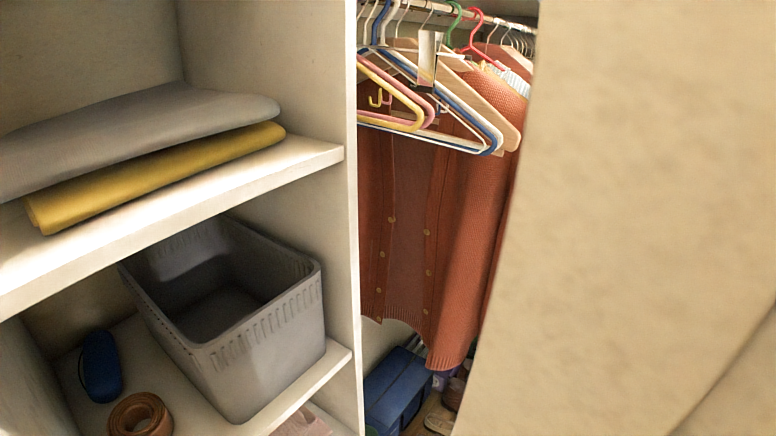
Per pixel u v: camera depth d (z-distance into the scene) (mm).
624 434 91
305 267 509
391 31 1006
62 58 385
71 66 401
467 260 650
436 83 479
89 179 247
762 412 61
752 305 57
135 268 522
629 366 85
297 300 453
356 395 635
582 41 70
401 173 736
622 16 61
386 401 1454
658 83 61
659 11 55
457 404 1591
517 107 514
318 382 510
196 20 477
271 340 434
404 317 936
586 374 97
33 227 227
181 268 601
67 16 368
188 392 470
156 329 468
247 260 616
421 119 384
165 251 563
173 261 583
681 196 65
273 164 344
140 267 530
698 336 68
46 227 202
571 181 85
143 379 478
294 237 535
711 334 65
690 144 60
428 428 1538
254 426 435
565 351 101
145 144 251
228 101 325
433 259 759
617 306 84
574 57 73
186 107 360
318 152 377
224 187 295
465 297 691
